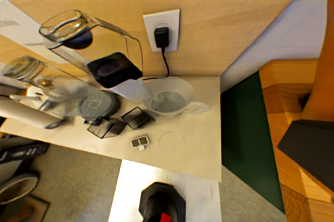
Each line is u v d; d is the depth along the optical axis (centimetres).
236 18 15.3
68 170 109.2
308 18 15.3
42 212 95.2
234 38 18.7
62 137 34.7
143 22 17.6
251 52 22.9
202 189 31.4
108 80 16.3
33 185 109.0
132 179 36.4
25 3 16.8
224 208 73.7
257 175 23.8
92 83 42.4
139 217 31.8
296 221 15.4
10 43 27.9
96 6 15.9
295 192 16.1
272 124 21.5
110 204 89.1
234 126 35.5
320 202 14.3
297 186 15.9
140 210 31.8
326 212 13.8
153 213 25.5
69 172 108.1
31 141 120.1
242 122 31.8
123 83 18.8
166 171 35.3
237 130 33.5
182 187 32.6
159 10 15.5
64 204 96.7
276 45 20.5
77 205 94.1
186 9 14.9
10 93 99.3
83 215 89.9
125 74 16.7
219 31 17.7
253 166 25.3
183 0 13.9
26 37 24.7
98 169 103.1
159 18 16.2
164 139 27.5
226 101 43.9
